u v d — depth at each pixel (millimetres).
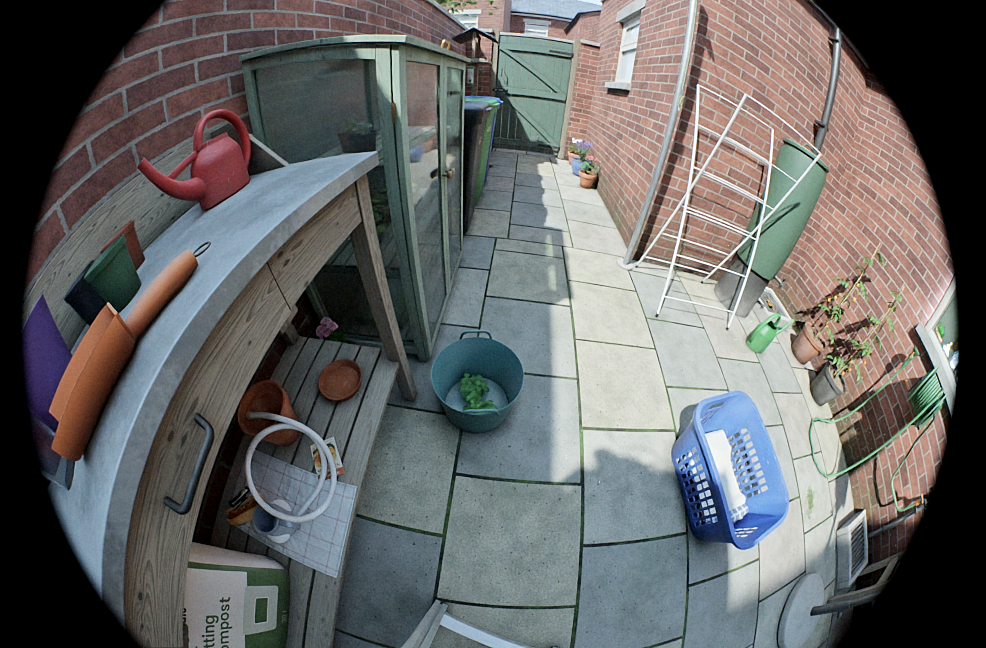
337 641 459
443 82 690
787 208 931
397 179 623
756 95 727
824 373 1013
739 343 1393
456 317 1389
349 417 751
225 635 144
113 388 98
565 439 1017
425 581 665
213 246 240
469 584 670
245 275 229
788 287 1617
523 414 1080
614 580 663
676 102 920
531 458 967
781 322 1482
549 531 795
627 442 1007
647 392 1158
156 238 300
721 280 1643
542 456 973
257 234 248
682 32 705
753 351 1357
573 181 2861
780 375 1234
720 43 584
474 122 1243
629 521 802
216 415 210
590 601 621
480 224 2004
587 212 2303
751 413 808
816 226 1147
